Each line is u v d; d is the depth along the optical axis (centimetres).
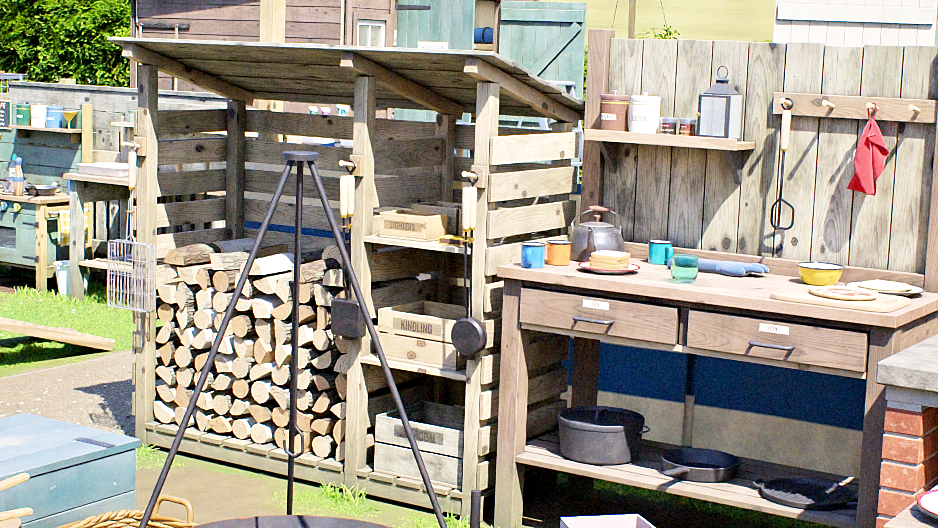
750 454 534.6
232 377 576.4
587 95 531.6
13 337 798.7
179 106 907.0
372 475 535.1
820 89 489.9
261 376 565.3
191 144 606.0
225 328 342.7
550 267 497.7
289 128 611.3
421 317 521.5
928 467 411.8
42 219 921.8
